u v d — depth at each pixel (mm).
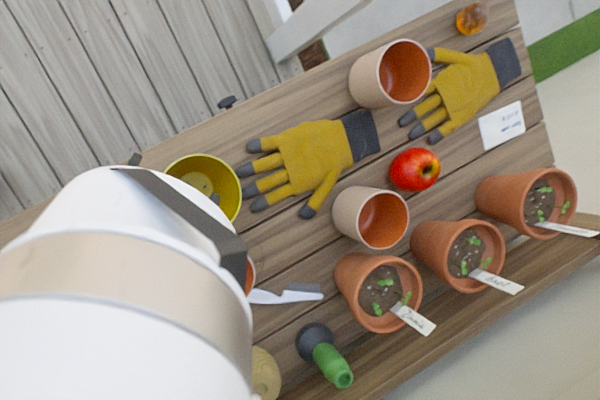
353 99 528
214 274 90
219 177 473
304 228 539
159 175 132
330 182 520
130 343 63
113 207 109
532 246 617
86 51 1208
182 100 1278
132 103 1241
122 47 1208
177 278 80
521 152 613
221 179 472
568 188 532
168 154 478
